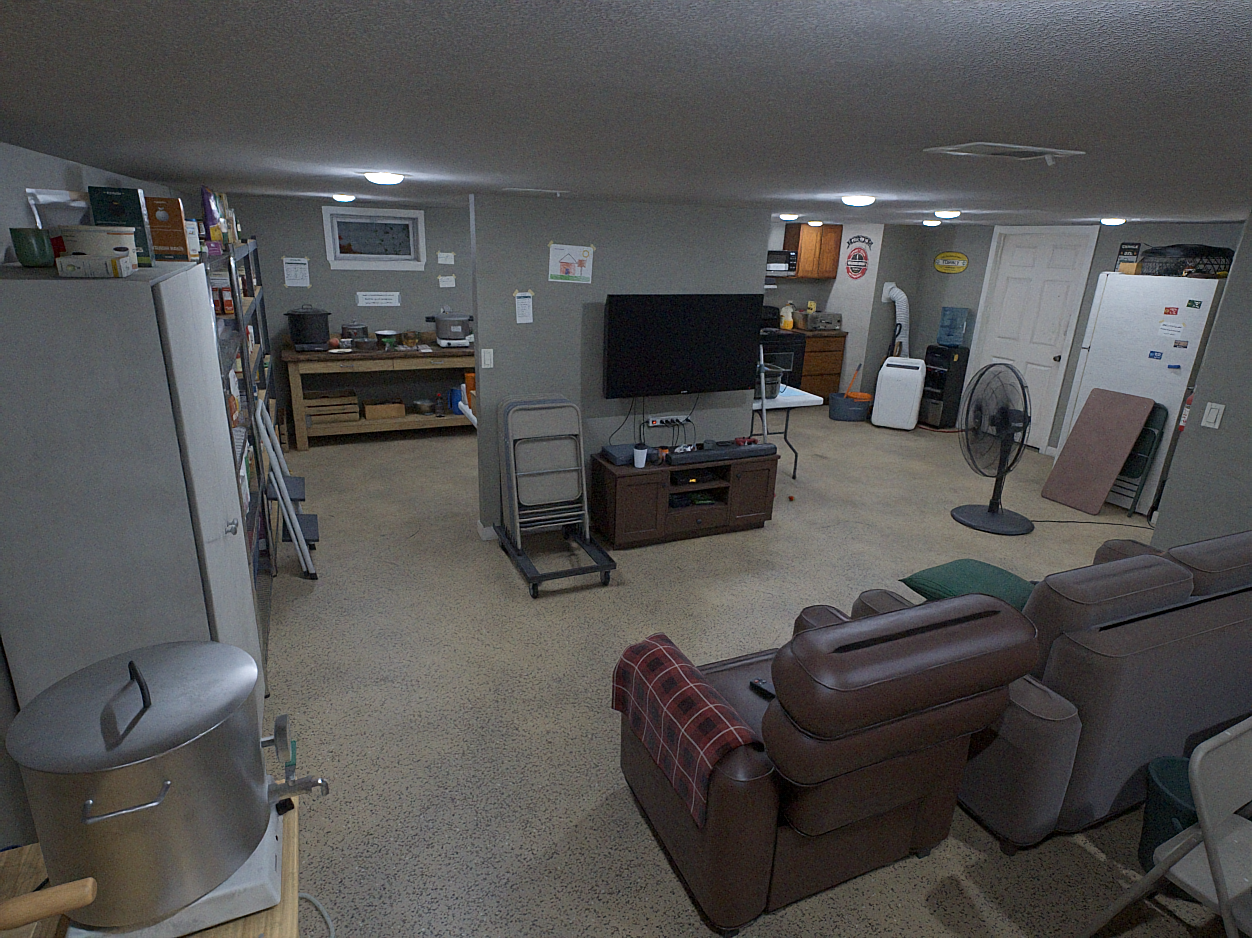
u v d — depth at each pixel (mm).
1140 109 1025
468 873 2228
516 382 4372
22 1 687
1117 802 2388
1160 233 5850
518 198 4050
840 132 1298
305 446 6269
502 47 772
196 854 1064
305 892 2153
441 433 6965
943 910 2165
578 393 4562
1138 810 2581
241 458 2892
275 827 1262
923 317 8112
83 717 1036
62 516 1713
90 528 1744
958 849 2381
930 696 1702
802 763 1690
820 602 3952
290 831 1318
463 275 7025
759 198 3500
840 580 4216
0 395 1598
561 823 2423
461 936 2033
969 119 1132
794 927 2092
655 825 2280
